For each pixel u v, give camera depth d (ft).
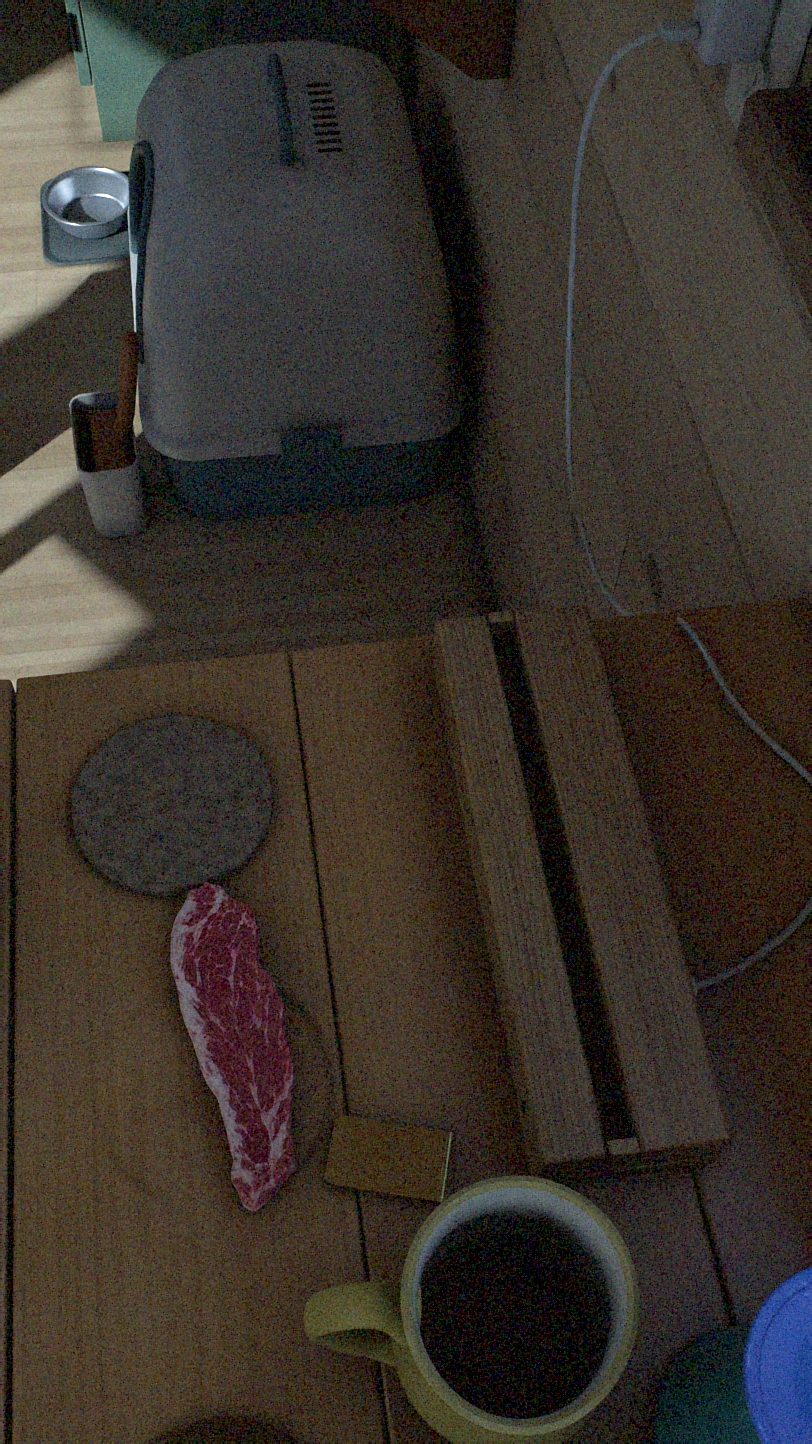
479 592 5.567
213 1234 1.850
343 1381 1.756
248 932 2.043
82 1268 1.823
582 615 2.279
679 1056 1.874
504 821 2.066
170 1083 1.960
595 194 3.544
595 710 2.177
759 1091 1.970
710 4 2.260
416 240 4.923
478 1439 1.557
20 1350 1.768
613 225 3.416
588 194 3.608
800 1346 1.383
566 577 4.309
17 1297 1.802
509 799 2.086
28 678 2.332
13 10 7.753
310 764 2.251
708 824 2.204
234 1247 1.841
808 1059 1.997
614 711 2.179
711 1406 1.568
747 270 2.597
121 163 7.025
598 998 1.955
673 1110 1.833
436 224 6.023
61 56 7.521
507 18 4.186
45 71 7.443
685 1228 1.865
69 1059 1.976
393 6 4.106
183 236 4.845
